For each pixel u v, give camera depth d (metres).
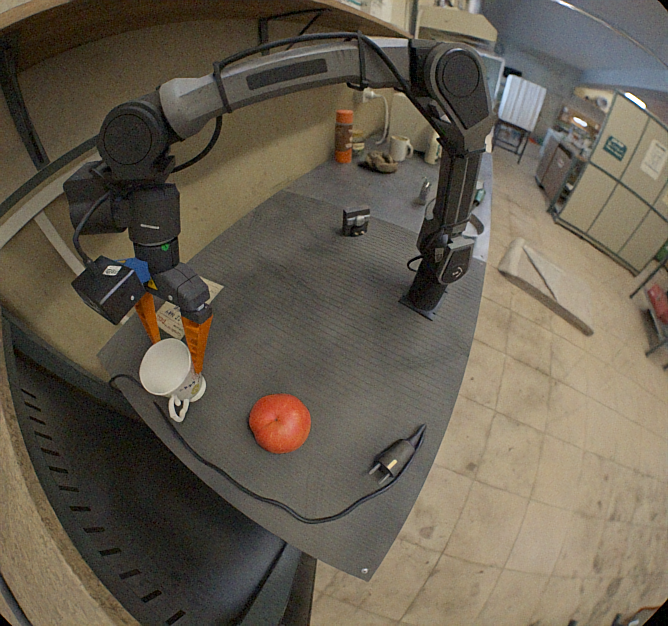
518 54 4.028
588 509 0.664
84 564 0.052
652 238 1.433
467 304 0.485
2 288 0.189
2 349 0.130
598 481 0.748
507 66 4.649
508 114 3.103
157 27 0.205
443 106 0.164
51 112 0.159
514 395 1.183
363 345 0.432
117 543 0.129
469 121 0.174
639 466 0.682
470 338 0.437
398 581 0.664
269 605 0.129
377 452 0.325
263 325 0.455
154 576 0.121
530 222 2.315
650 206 1.270
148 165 0.152
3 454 0.065
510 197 2.657
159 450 0.479
